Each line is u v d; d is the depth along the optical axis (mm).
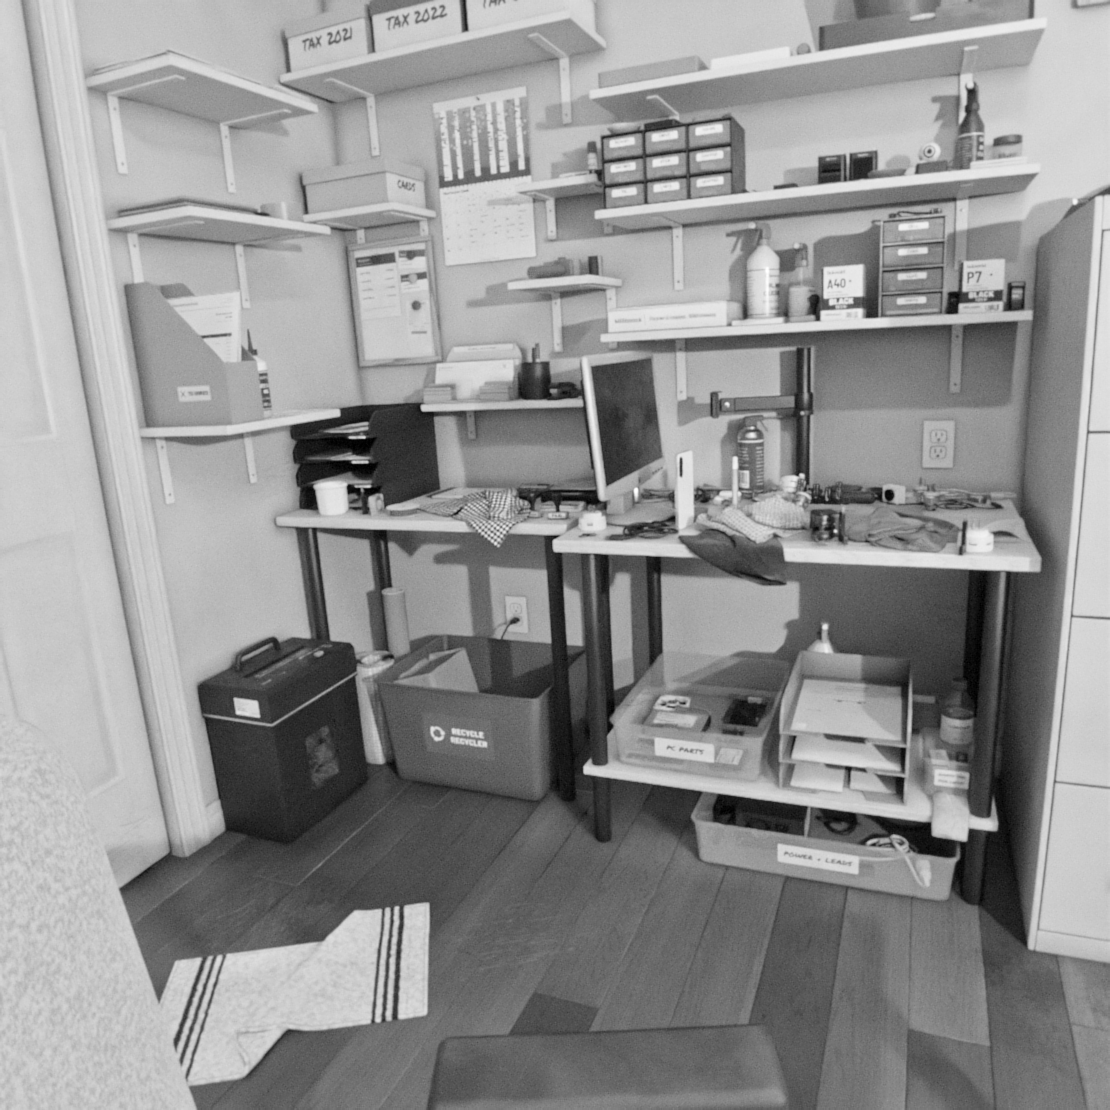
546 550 2049
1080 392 1330
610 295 2264
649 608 2342
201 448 2053
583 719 2460
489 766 2231
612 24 2097
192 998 1571
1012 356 1943
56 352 1718
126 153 1812
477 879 1899
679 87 1861
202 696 2054
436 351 2492
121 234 1812
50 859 402
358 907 1823
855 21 1686
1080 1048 1341
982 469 2026
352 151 2453
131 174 1827
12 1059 356
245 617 2215
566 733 2155
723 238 2124
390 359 2557
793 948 1621
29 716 1700
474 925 1746
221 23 2037
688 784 1872
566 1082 561
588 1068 572
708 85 1857
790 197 1807
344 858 2007
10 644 1659
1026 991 1469
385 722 2443
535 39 2009
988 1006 1443
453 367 2413
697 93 1915
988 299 1717
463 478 2577
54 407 1721
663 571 2403
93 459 1811
